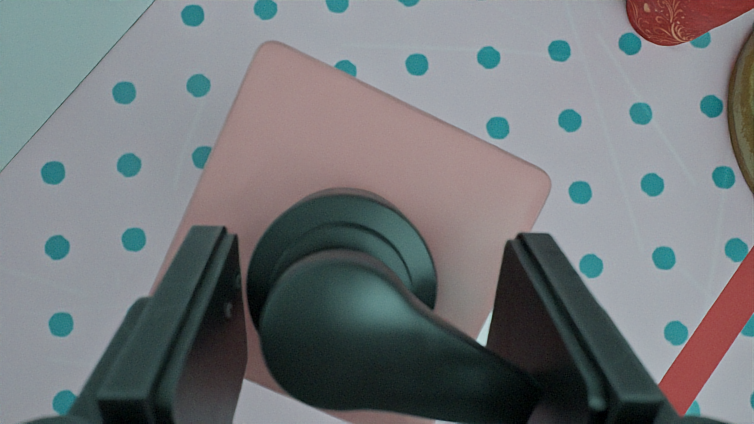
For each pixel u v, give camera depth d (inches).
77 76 11.66
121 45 12.01
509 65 12.16
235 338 3.50
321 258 2.63
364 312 2.60
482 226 4.73
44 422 2.10
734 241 11.88
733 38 12.35
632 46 12.27
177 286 2.79
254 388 11.35
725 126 12.14
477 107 12.05
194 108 11.90
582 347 2.58
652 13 11.35
